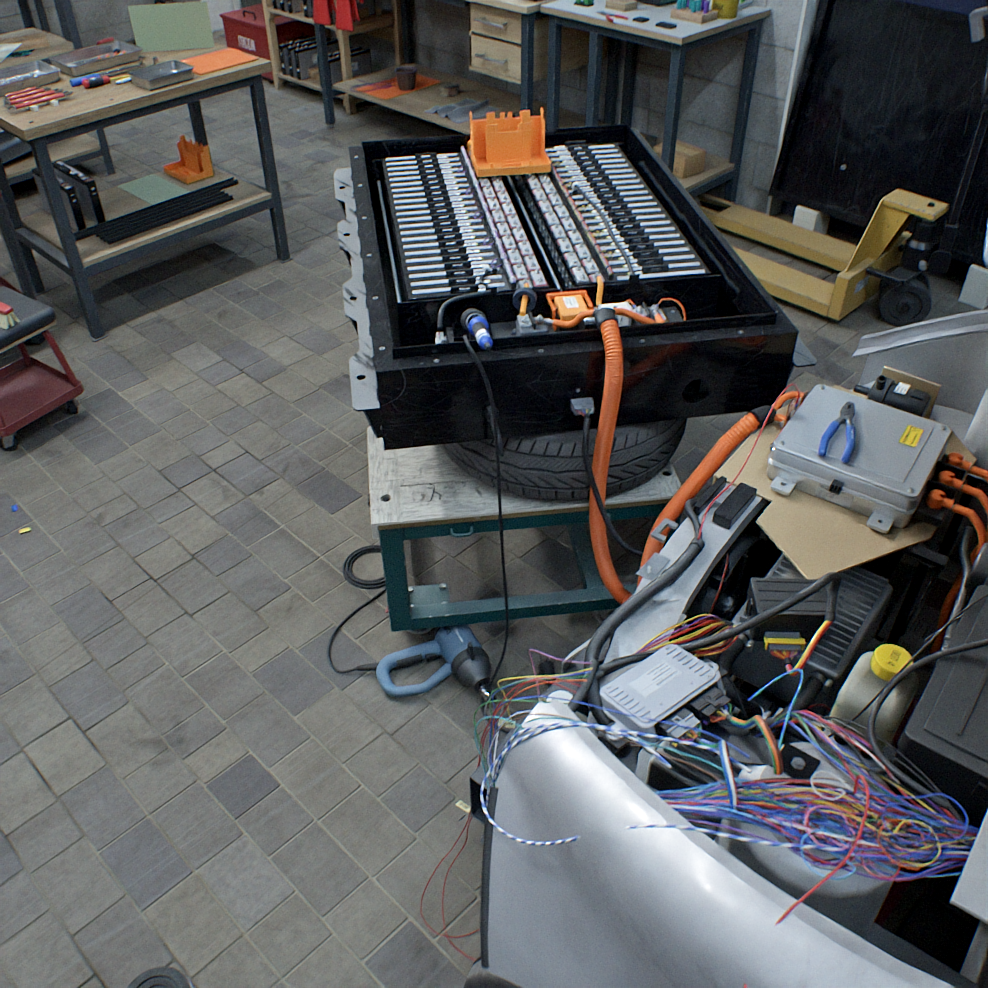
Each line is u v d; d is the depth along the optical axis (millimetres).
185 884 1857
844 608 1483
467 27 4915
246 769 2060
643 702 1177
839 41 3644
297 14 5204
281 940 1772
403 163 2513
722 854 947
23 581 2504
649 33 3461
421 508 2008
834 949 812
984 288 3518
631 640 1376
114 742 2115
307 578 2507
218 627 2377
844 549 1507
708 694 1168
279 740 2119
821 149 3829
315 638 2350
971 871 888
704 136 4219
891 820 960
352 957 1747
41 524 2678
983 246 3512
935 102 3472
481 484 2070
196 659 2298
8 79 3298
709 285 2041
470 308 1982
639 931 947
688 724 1130
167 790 2020
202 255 3959
